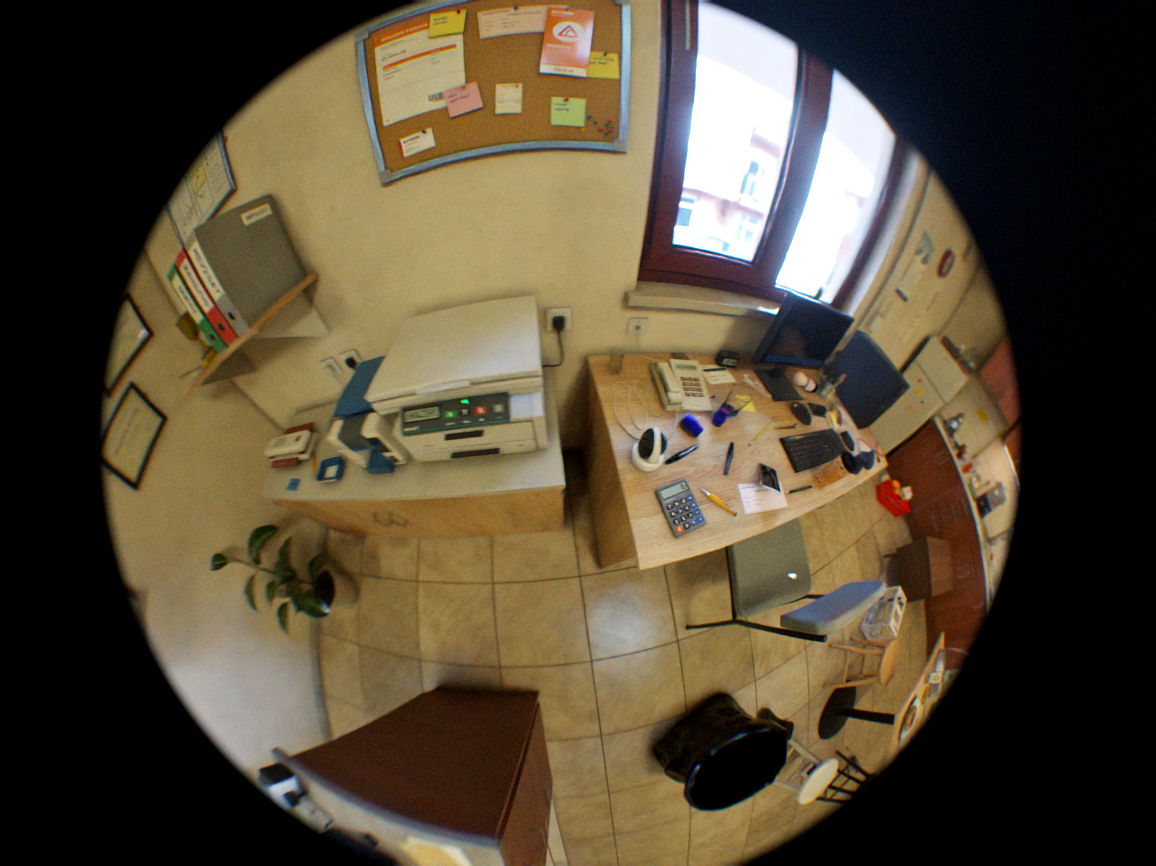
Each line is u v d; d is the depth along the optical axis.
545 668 0.880
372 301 0.574
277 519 0.805
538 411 0.570
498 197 0.419
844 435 0.660
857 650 0.441
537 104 0.217
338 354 0.690
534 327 0.544
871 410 0.600
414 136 0.224
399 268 0.517
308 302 0.481
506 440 0.624
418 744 0.309
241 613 0.361
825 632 0.273
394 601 1.019
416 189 0.349
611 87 0.176
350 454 0.593
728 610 0.964
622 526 0.699
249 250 0.176
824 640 0.266
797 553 0.696
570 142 0.306
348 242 0.395
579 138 0.299
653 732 0.636
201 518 0.307
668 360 0.887
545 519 0.985
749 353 0.935
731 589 0.710
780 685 0.629
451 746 0.340
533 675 0.858
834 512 1.162
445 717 0.506
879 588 0.265
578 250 0.571
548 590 1.100
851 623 0.678
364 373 0.632
